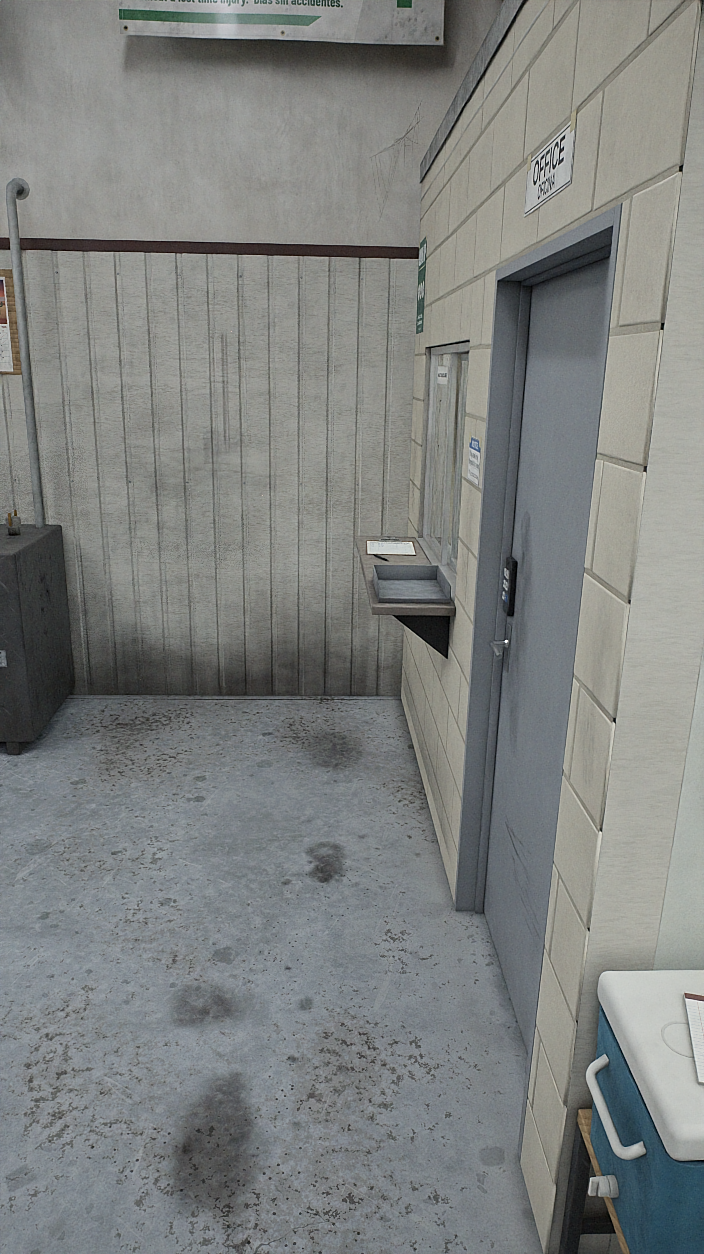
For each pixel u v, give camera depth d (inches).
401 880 123.89
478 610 103.84
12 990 100.51
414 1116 84.61
